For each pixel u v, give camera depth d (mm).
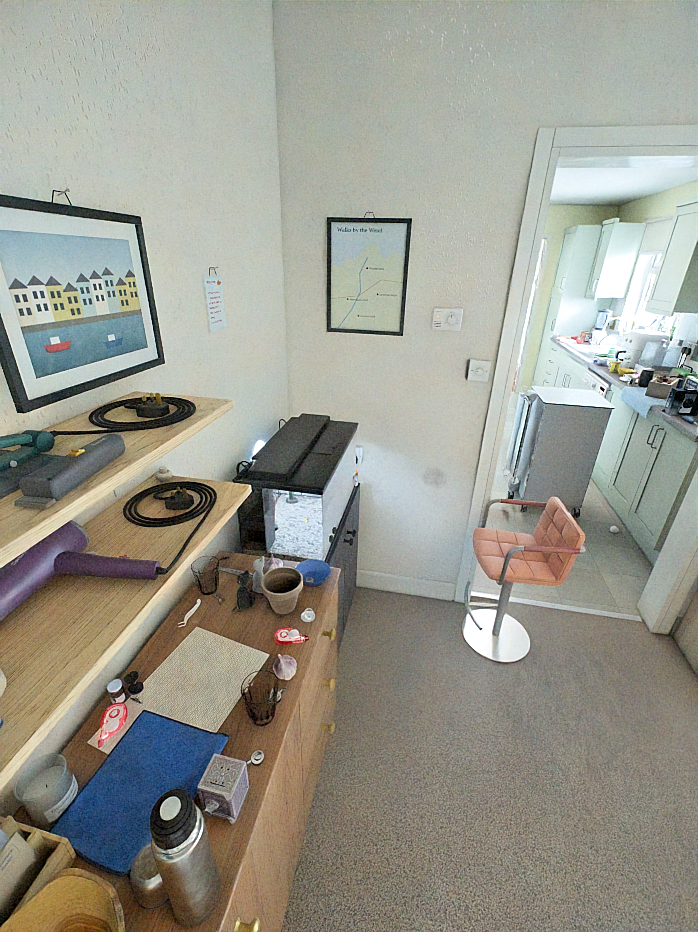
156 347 993
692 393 2467
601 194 4352
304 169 1584
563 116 1380
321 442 1606
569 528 1706
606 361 3706
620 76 1314
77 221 743
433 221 1577
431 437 1950
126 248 864
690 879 1289
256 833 764
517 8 1292
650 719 1746
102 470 593
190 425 761
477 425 1884
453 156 1481
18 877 616
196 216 1107
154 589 682
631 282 4515
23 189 651
